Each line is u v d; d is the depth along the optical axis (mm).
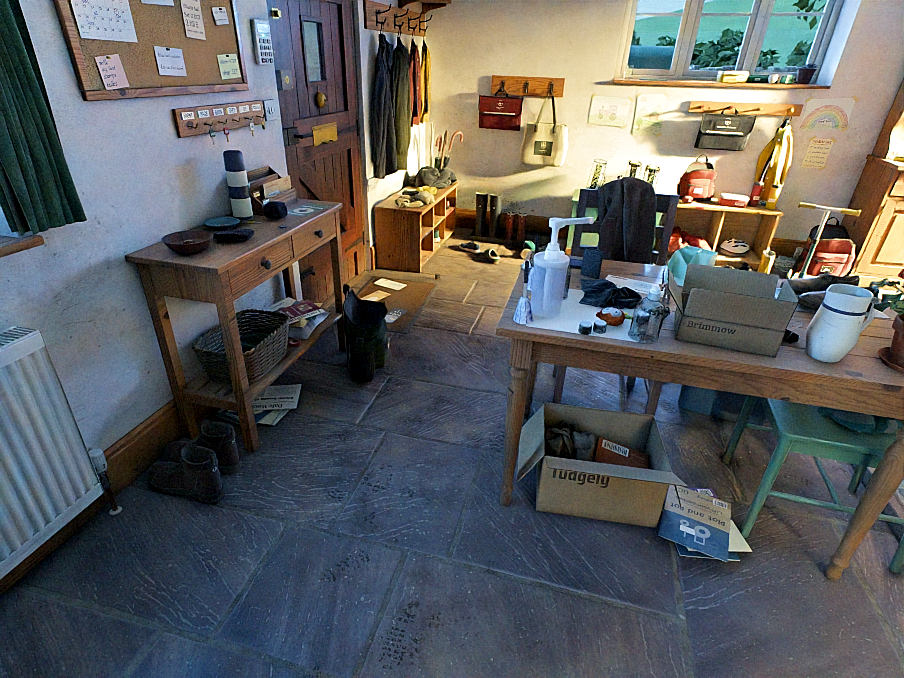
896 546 1814
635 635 1498
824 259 3848
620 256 2261
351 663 1403
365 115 3451
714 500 1916
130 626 1479
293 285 2758
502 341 3013
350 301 2601
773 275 1515
